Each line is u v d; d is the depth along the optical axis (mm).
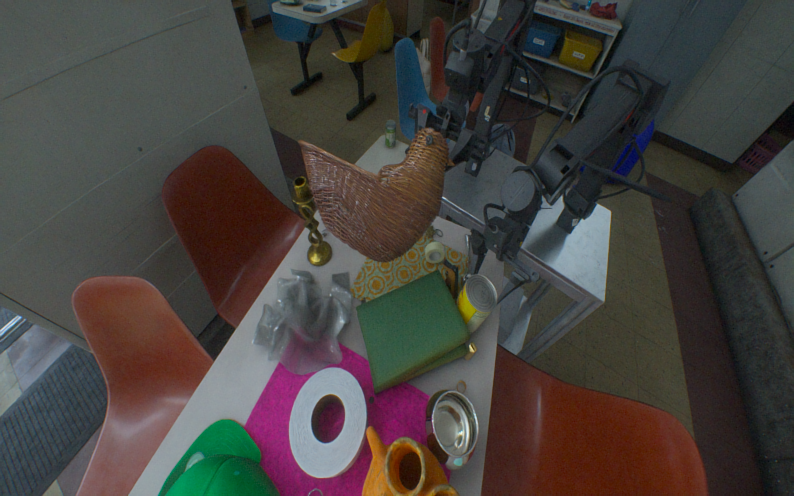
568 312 760
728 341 1395
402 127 1519
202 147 829
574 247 755
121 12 543
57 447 952
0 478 872
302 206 543
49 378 1088
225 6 741
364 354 537
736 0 1662
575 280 688
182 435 436
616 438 531
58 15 456
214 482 324
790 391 1030
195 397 471
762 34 1834
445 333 500
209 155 789
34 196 510
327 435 450
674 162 2481
